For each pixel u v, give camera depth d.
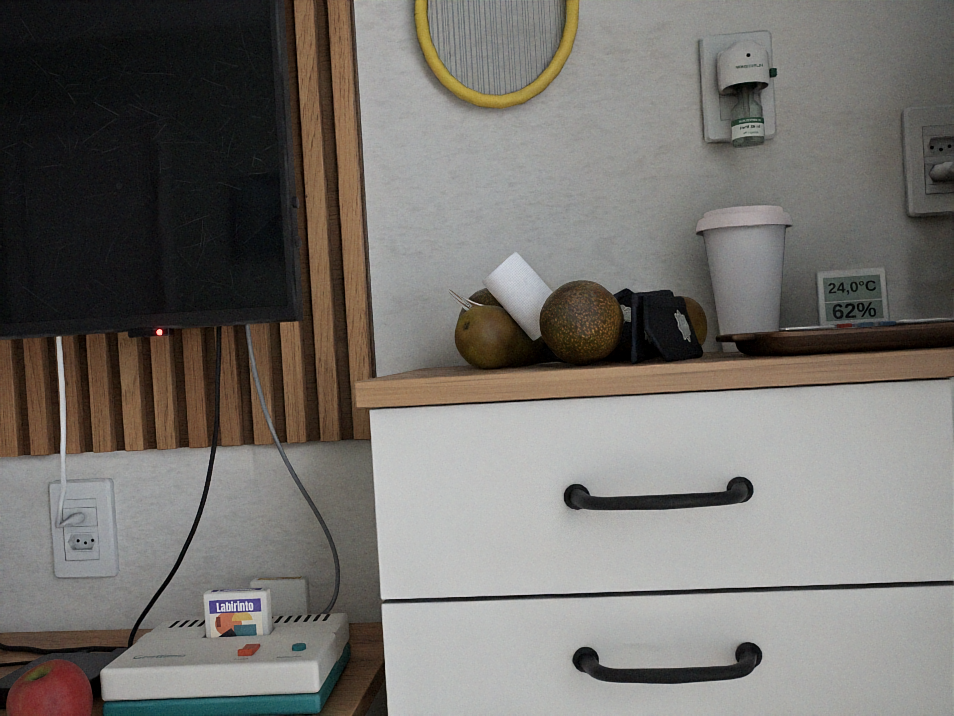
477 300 0.942
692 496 0.680
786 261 1.051
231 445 1.092
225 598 0.902
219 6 0.924
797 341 0.737
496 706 0.741
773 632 0.719
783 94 1.047
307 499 1.036
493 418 0.736
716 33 1.053
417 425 0.742
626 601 0.729
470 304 0.908
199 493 1.124
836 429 0.711
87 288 0.944
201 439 1.095
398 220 1.093
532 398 0.725
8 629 1.151
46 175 0.946
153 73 0.933
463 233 1.086
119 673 0.819
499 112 1.078
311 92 1.073
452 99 1.083
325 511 1.109
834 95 1.042
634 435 0.726
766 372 0.707
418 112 1.087
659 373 0.715
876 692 0.713
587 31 1.067
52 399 1.126
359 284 1.072
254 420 1.088
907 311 1.039
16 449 1.118
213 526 1.123
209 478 0.987
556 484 0.733
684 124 1.058
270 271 0.926
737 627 0.722
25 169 0.948
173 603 1.130
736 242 0.943
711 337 1.061
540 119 1.074
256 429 1.088
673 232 1.062
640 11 1.060
